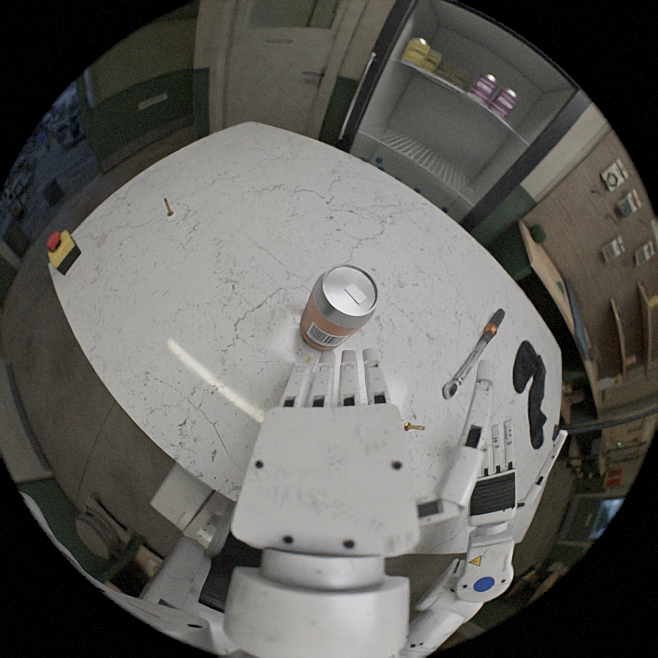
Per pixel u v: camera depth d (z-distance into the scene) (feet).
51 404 1.631
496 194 1.402
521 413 1.161
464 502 0.186
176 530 1.858
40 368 1.693
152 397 0.697
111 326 0.724
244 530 0.184
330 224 1.259
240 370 0.848
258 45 1.543
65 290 0.651
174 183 1.122
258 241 1.091
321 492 0.240
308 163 1.499
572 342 2.533
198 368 0.802
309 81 2.340
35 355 1.676
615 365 1.696
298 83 2.434
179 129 5.683
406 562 2.381
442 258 1.440
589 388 2.704
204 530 1.371
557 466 4.277
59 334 2.212
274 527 0.192
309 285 1.067
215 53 1.497
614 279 1.179
